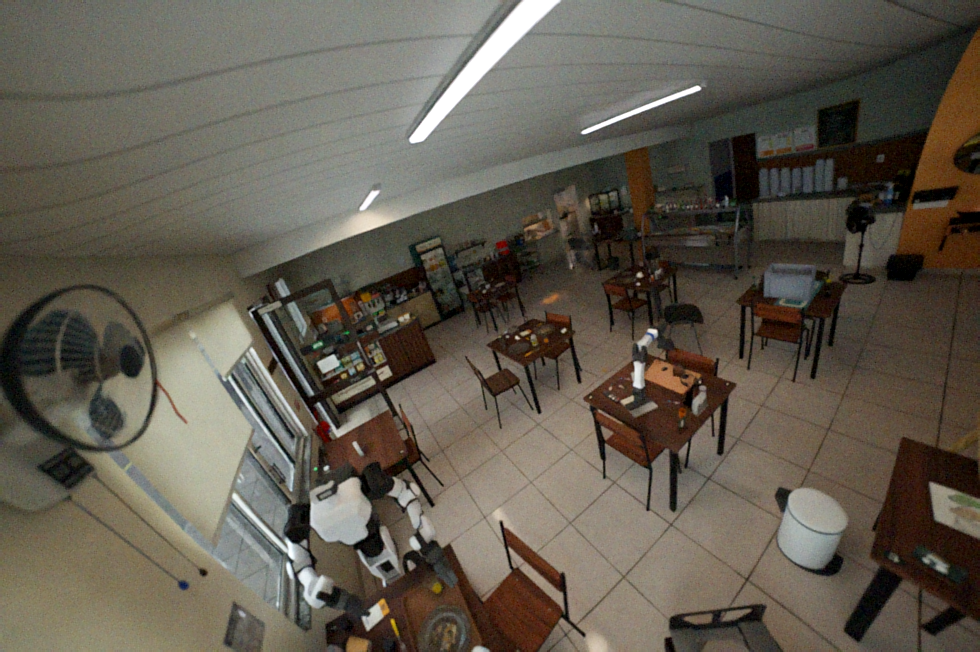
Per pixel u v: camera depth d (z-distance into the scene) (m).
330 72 0.610
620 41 0.911
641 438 1.780
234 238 2.173
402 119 1.101
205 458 1.178
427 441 3.538
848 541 1.420
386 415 2.985
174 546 0.833
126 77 0.365
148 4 0.291
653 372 2.359
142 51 0.339
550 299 6.495
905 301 2.869
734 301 4.153
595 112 2.177
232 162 0.854
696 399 1.834
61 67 0.324
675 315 3.516
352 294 6.467
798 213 4.988
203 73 0.431
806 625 1.216
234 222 1.662
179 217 1.106
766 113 5.058
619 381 2.402
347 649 1.122
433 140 1.593
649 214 5.750
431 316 7.070
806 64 1.978
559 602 1.698
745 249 5.691
